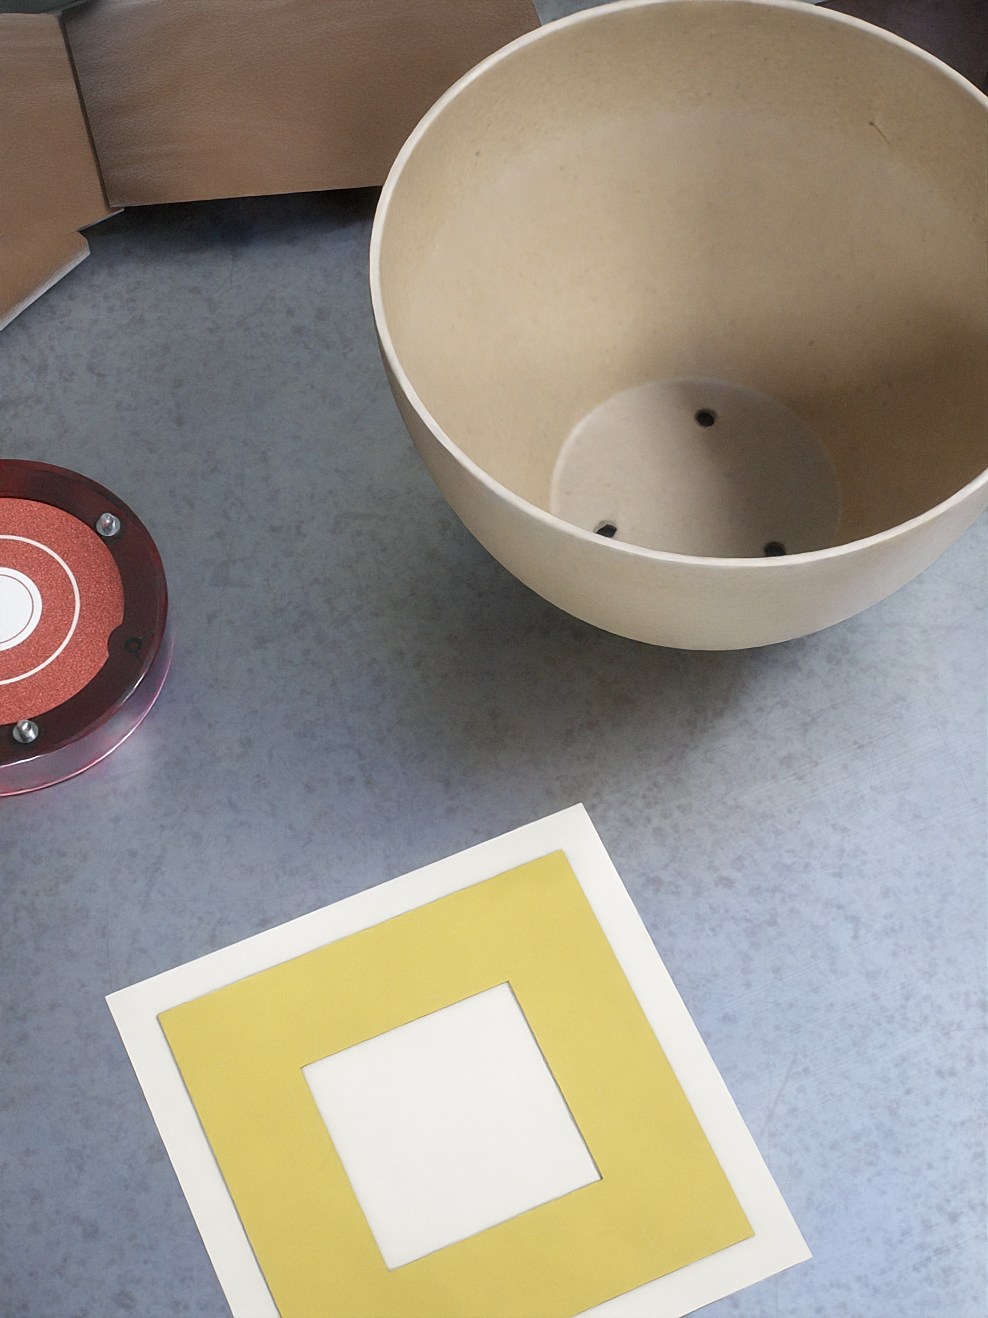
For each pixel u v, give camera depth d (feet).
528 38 2.364
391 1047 2.331
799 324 2.598
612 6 2.382
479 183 2.443
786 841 2.427
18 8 3.050
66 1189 2.275
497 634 2.529
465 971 2.361
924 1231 2.255
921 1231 2.255
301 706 2.494
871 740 2.475
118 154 2.711
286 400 2.656
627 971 2.364
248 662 2.516
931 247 2.474
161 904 2.399
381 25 2.771
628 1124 2.294
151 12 2.799
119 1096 2.314
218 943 2.381
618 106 2.477
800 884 2.407
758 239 2.575
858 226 2.523
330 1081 2.317
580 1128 2.293
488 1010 2.347
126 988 2.358
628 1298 2.226
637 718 2.487
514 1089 2.313
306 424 2.642
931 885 2.406
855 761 2.465
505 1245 2.244
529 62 2.387
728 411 2.629
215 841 2.428
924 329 2.505
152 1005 2.350
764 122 2.495
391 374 2.208
